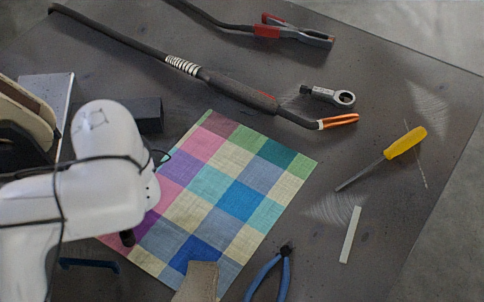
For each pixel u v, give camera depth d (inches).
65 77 45.29
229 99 47.52
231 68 49.94
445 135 44.44
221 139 44.68
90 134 23.83
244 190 41.49
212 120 45.99
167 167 42.99
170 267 37.69
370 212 40.09
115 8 55.86
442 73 48.88
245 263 37.73
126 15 55.10
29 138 36.24
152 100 44.48
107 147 23.55
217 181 42.02
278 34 51.84
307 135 44.79
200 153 43.80
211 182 41.97
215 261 37.88
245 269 37.51
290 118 44.77
